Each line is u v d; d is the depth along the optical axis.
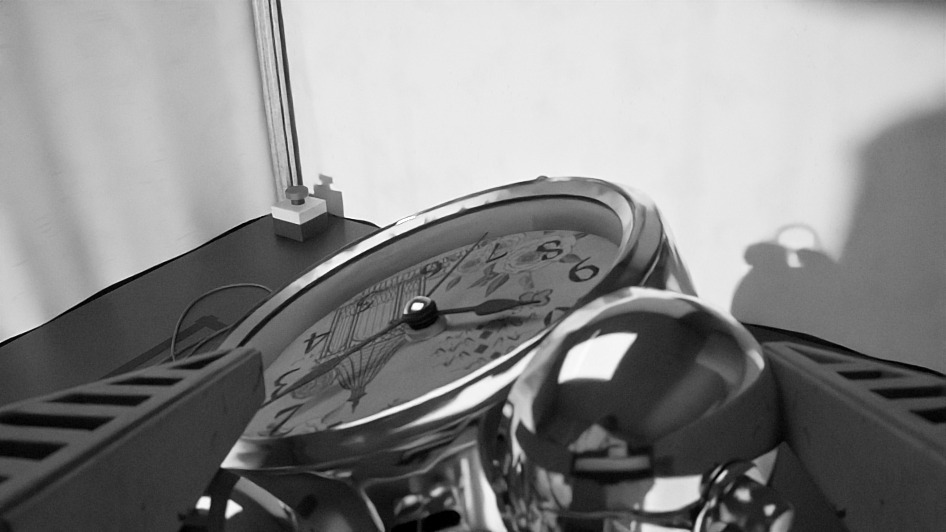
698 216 0.864
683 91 0.798
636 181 0.891
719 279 0.878
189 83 1.012
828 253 0.789
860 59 0.677
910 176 0.691
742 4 0.719
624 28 0.806
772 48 0.719
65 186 0.880
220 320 0.894
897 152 0.690
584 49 0.845
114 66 0.895
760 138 0.769
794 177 0.771
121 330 0.871
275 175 1.208
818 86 0.714
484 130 0.974
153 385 0.083
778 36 0.710
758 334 0.849
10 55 0.761
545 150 0.940
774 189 0.786
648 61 0.812
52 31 0.805
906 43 0.640
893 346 0.779
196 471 0.076
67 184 0.882
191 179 1.060
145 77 0.939
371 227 1.165
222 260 1.057
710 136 0.811
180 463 0.072
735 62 0.752
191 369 0.091
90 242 0.938
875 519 0.062
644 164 0.875
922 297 0.739
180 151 1.027
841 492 0.069
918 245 0.717
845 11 0.665
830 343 1.390
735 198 0.818
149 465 0.066
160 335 0.860
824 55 0.697
